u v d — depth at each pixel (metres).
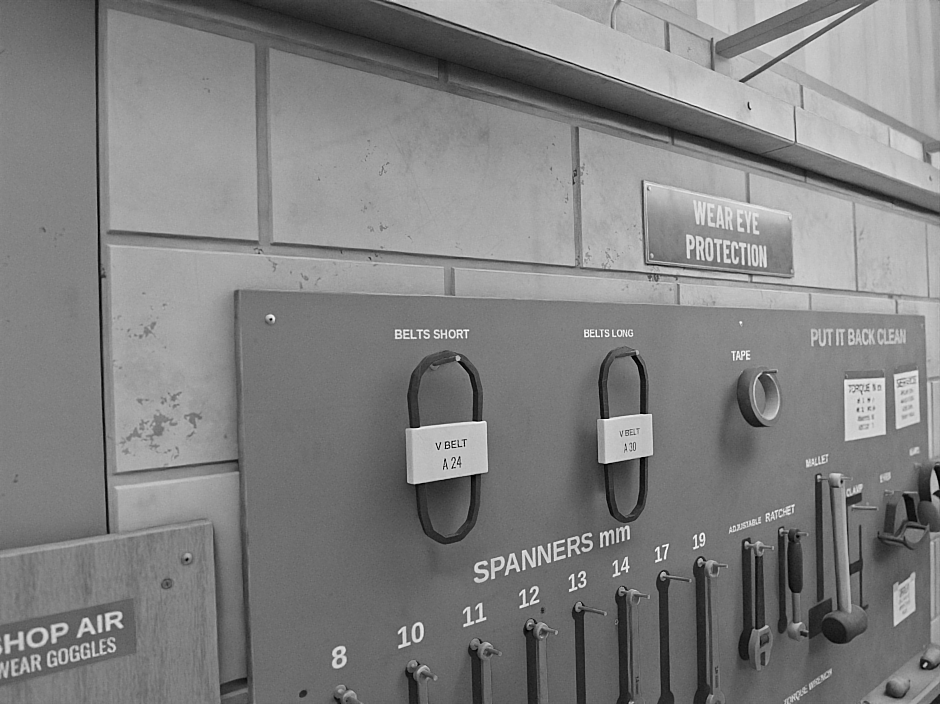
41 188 0.535
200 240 0.613
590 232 0.925
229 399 0.623
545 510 0.835
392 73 0.741
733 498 1.089
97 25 0.564
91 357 0.555
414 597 0.716
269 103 0.653
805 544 1.234
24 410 0.525
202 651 0.583
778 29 1.027
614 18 0.901
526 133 0.857
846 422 1.345
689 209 1.059
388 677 0.695
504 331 0.800
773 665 1.160
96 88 0.572
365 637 0.680
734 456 1.093
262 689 0.614
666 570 0.979
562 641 0.848
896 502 1.405
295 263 0.665
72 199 0.548
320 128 0.684
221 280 0.621
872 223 1.493
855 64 1.881
